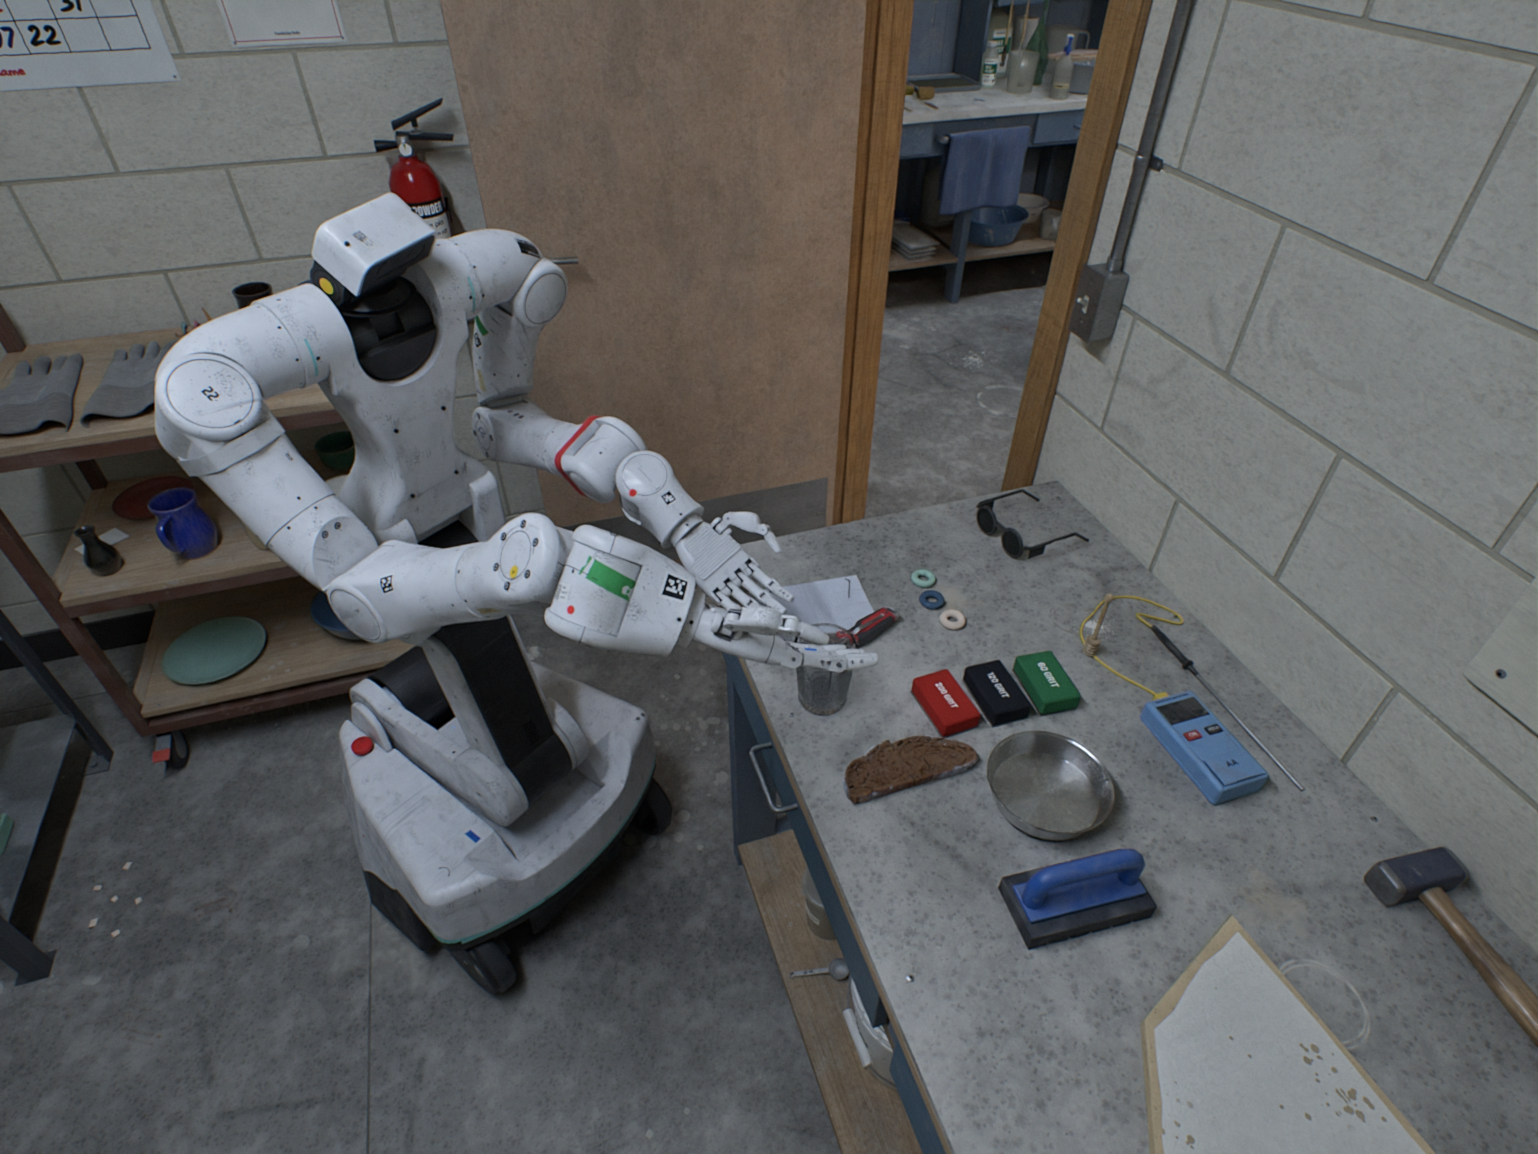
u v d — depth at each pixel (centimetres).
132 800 207.9
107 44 165.6
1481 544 89.9
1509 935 94.3
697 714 228.9
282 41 173.5
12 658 237.7
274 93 178.6
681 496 116.2
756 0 182.7
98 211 181.7
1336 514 105.2
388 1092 160.7
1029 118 374.5
